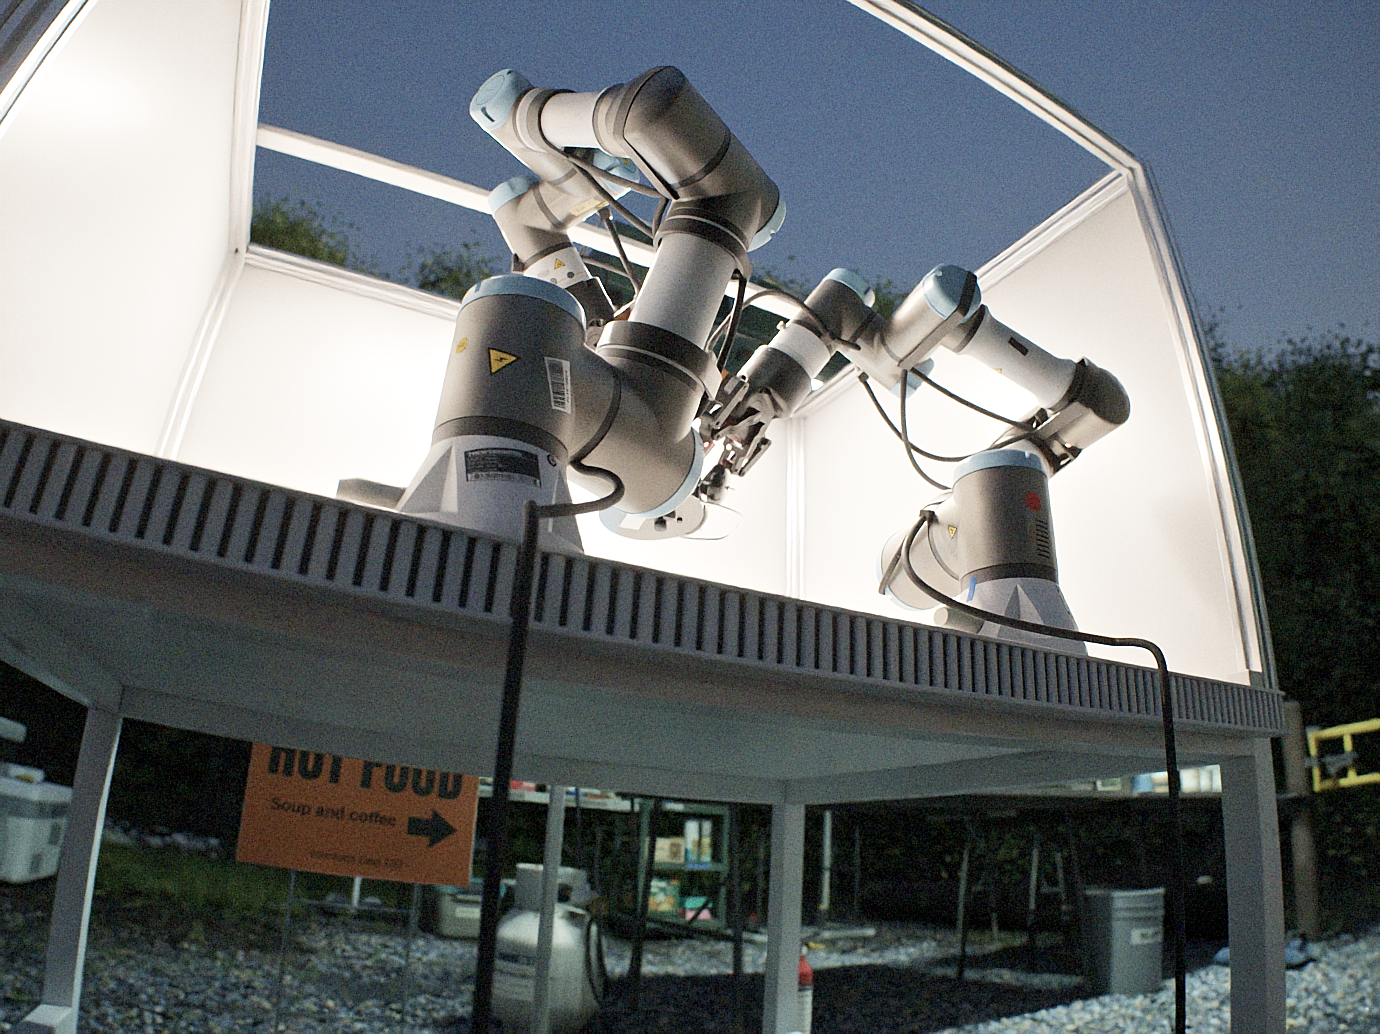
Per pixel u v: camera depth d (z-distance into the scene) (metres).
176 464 0.335
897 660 0.487
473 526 0.442
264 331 1.340
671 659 0.433
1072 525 1.081
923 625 0.505
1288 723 3.351
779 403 0.894
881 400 1.562
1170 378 0.974
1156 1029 1.863
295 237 31.494
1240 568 0.807
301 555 0.354
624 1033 2.020
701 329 0.644
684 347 0.616
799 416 1.807
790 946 1.354
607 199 0.737
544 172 0.786
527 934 1.877
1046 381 0.842
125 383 0.912
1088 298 1.130
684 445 0.633
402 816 1.536
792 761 1.148
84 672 0.799
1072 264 1.171
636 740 1.001
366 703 0.889
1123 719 0.584
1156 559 0.944
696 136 0.599
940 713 0.542
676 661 0.437
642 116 0.579
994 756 1.045
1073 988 2.644
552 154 0.737
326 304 1.410
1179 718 0.607
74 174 0.572
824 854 5.300
